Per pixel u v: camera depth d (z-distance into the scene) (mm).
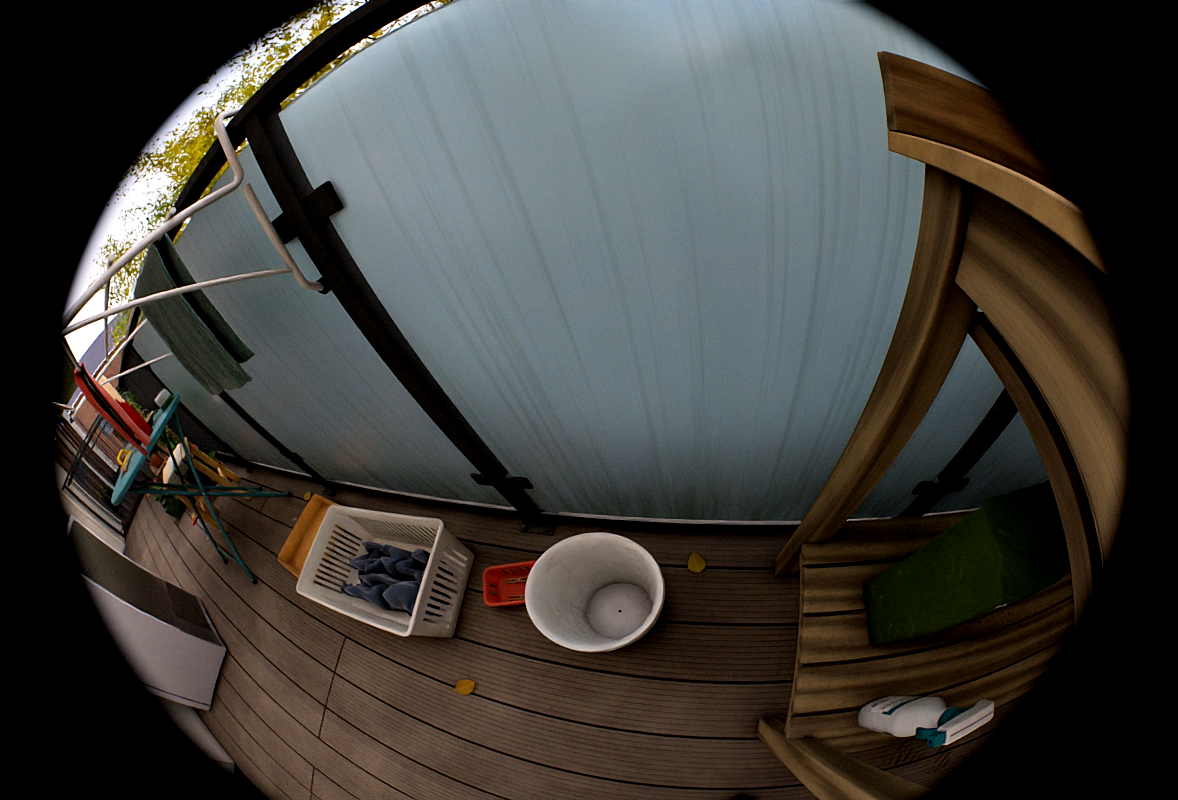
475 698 636
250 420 871
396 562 842
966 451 417
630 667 647
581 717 578
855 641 388
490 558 904
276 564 1005
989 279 113
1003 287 103
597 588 776
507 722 585
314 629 802
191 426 1322
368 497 1146
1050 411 101
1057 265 55
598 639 623
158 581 674
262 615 846
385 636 776
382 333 442
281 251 311
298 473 1254
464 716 601
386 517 840
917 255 178
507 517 984
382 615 821
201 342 297
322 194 273
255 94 131
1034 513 169
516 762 505
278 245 304
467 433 636
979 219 103
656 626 703
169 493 675
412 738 553
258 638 774
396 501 1107
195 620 700
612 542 615
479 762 506
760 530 784
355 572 914
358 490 1156
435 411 575
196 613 754
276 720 536
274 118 184
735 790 374
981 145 86
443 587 815
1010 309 101
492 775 478
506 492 795
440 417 587
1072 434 62
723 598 711
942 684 264
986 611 169
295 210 282
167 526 1368
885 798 67
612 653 678
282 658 721
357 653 740
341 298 396
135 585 483
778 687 533
